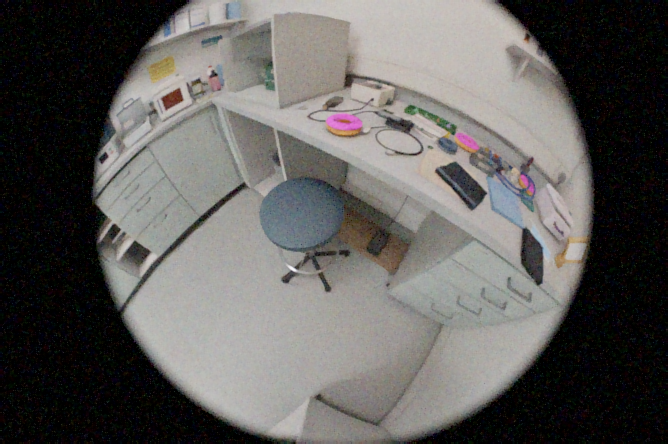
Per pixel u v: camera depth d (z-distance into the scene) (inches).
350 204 56.02
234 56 22.50
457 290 18.20
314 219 22.68
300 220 22.34
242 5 24.21
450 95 21.14
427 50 19.14
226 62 22.05
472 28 11.40
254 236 45.24
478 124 22.10
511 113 16.34
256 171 49.17
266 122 19.99
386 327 32.64
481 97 17.72
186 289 30.40
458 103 21.11
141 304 20.12
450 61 18.17
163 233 30.53
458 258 14.91
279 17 11.11
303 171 33.66
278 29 12.39
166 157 25.15
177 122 23.61
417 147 17.13
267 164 51.83
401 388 21.37
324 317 33.67
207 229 44.02
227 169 44.83
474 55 14.70
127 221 18.14
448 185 13.43
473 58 15.19
